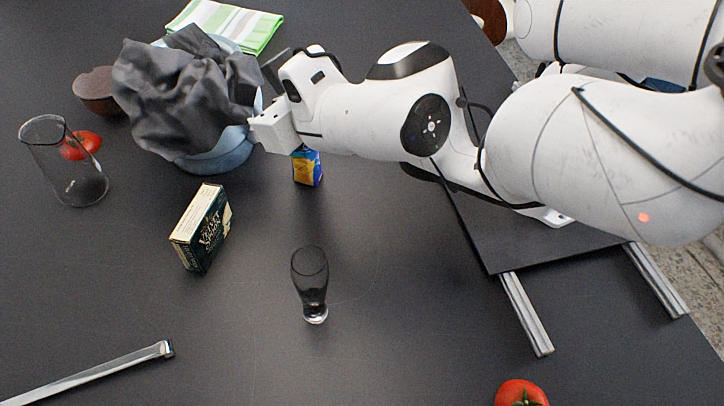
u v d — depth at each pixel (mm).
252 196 822
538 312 706
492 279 738
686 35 415
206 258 714
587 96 340
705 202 286
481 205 793
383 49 1097
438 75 533
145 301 696
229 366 643
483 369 652
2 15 1129
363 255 756
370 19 1171
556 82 372
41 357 642
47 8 1154
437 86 517
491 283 733
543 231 765
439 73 537
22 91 967
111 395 615
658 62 454
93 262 733
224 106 681
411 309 702
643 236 312
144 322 677
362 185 845
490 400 627
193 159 837
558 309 710
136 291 705
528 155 365
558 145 339
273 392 624
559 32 506
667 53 438
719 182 283
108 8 1162
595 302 719
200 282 718
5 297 693
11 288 702
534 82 390
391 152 502
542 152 352
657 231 301
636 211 301
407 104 478
